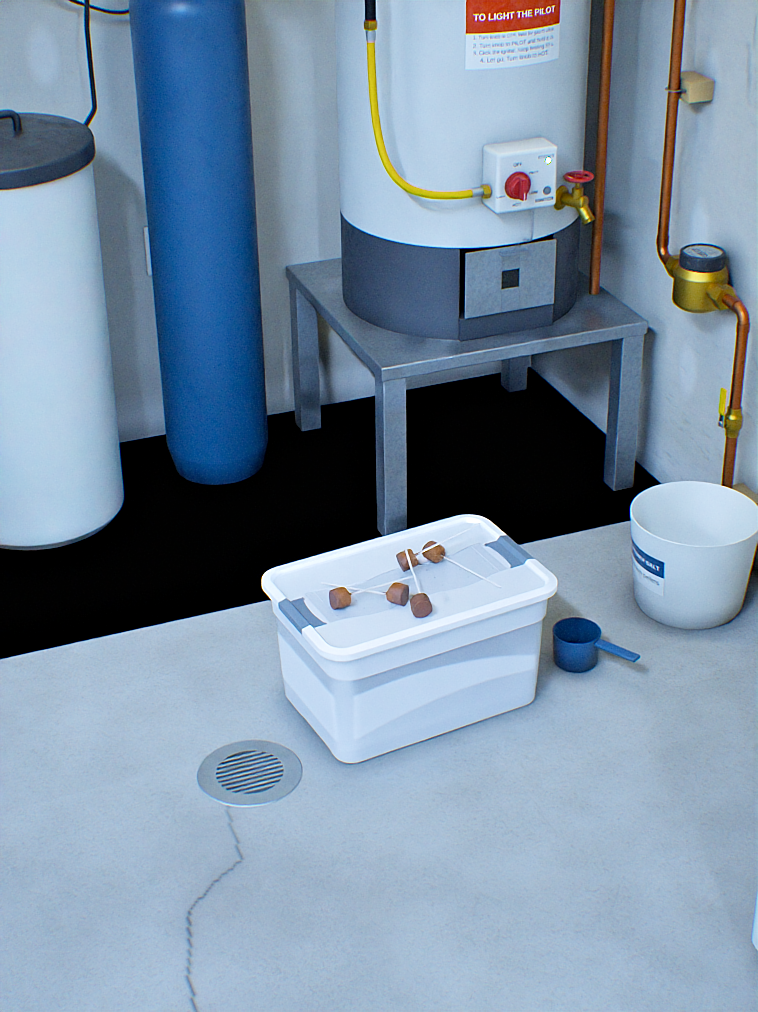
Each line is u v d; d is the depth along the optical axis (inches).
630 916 99.32
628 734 114.60
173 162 131.60
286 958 96.75
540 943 97.50
